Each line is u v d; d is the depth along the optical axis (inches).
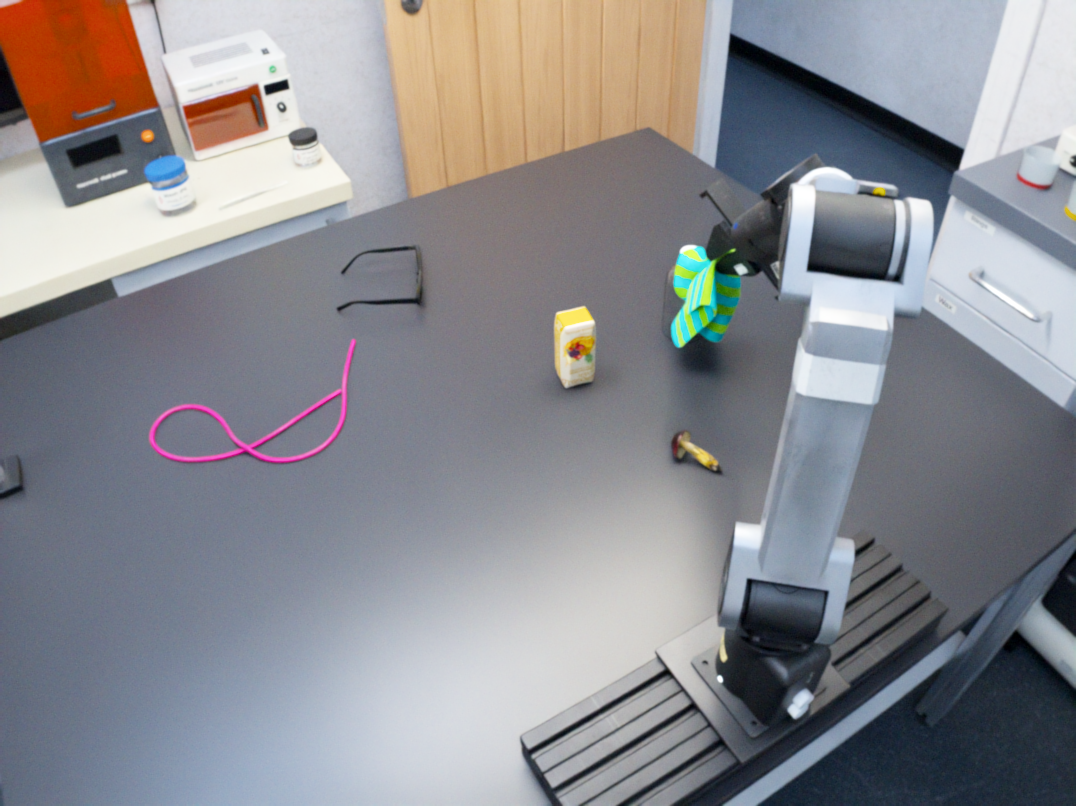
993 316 46.24
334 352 43.80
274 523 35.40
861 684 28.76
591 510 35.48
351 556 34.04
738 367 41.94
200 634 31.34
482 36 72.93
